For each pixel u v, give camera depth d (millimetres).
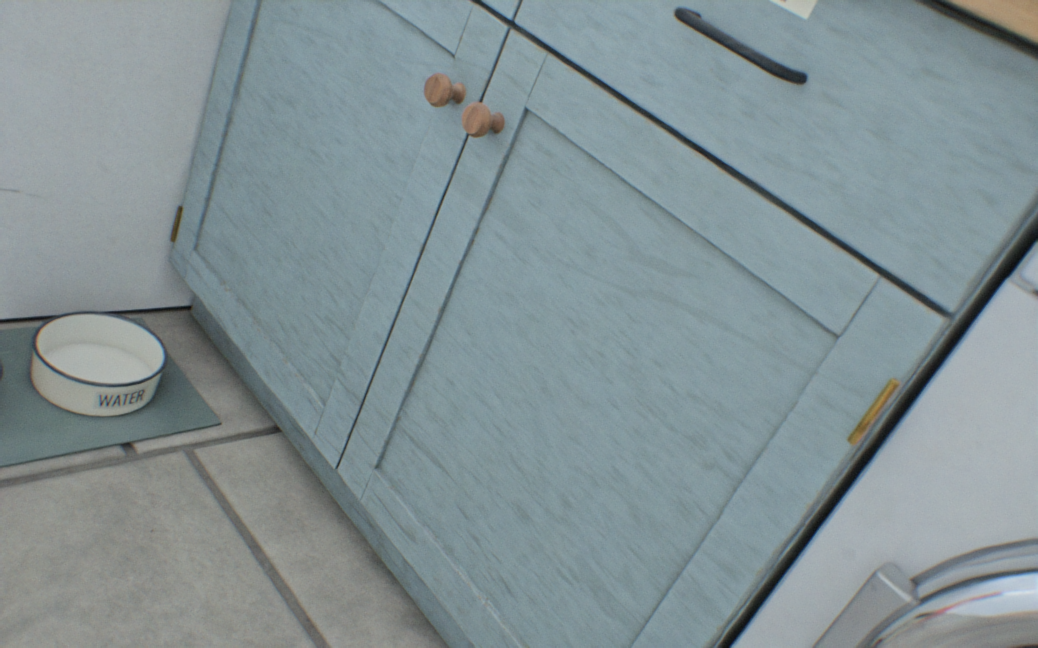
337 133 1071
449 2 917
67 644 909
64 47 1102
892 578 672
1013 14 551
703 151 763
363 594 1119
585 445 860
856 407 672
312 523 1184
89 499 1069
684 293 771
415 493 1037
